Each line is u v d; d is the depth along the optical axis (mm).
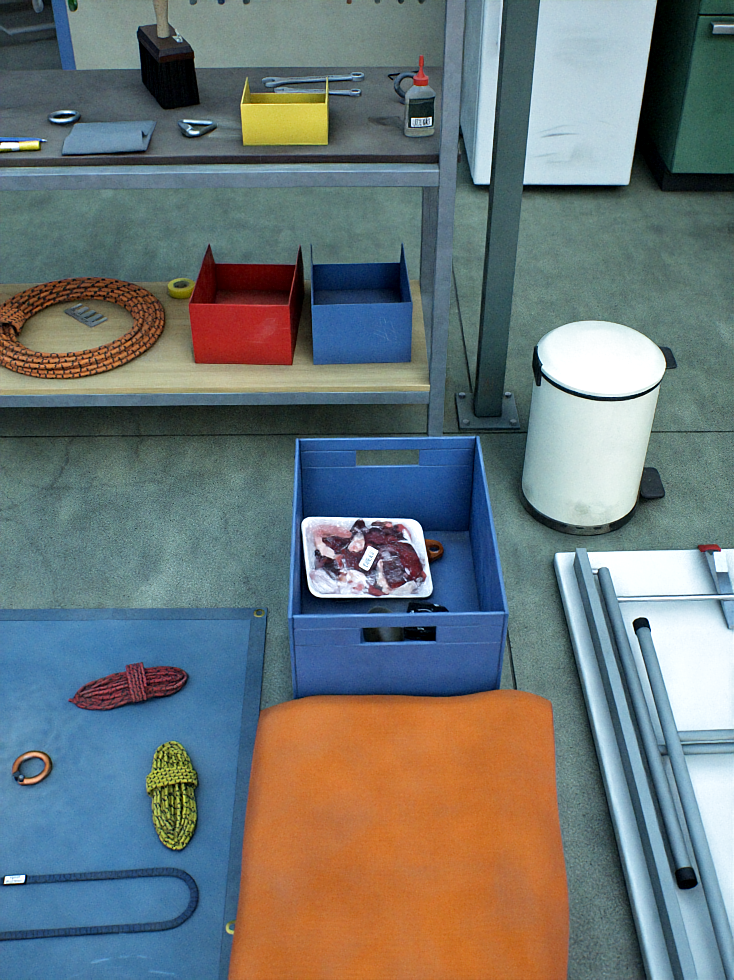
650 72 3600
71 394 2172
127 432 2499
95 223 3314
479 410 2521
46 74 2210
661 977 1484
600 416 2040
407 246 3197
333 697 1558
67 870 1645
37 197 3458
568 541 2220
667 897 1529
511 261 2273
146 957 1540
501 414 2542
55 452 2441
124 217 3344
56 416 2546
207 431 2502
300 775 1456
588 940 1563
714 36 3117
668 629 1987
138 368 2216
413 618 1475
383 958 1264
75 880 1632
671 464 2414
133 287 2415
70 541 2216
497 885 1322
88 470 2392
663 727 1745
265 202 3423
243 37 3693
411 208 3392
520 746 1473
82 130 1956
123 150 1883
